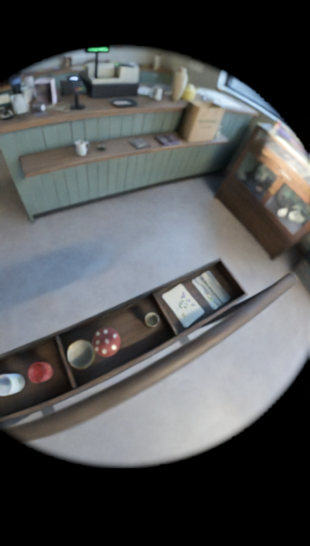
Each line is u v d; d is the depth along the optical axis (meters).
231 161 2.353
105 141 1.393
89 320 0.629
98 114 1.184
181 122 1.484
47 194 1.589
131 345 0.643
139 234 1.813
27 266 1.530
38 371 0.512
